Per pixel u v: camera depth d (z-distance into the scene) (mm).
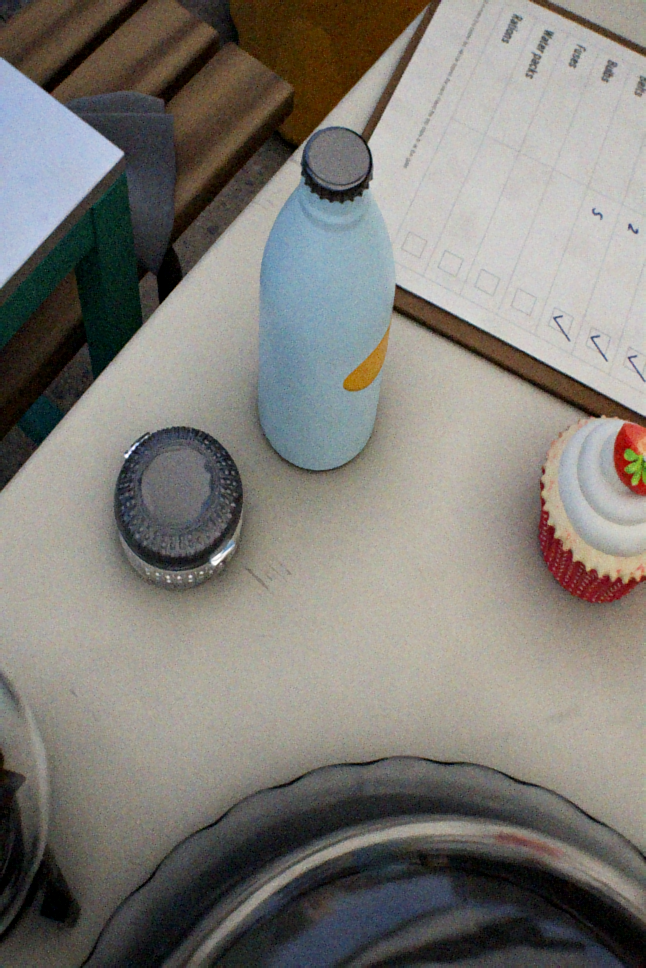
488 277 567
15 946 428
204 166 982
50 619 486
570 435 489
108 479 516
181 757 464
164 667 480
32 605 488
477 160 600
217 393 538
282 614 493
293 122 1553
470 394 544
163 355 545
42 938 430
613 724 478
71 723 467
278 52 1515
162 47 1042
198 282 564
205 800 457
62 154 739
